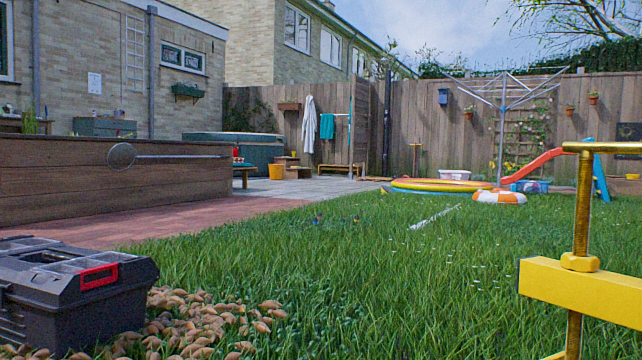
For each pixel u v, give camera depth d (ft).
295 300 4.609
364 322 4.056
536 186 17.677
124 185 11.434
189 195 13.672
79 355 2.886
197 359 3.094
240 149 25.067
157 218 10.430
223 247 6.862
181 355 3.157
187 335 3.417
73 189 10.149
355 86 25.877
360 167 28.794
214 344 3.518
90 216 10.444
